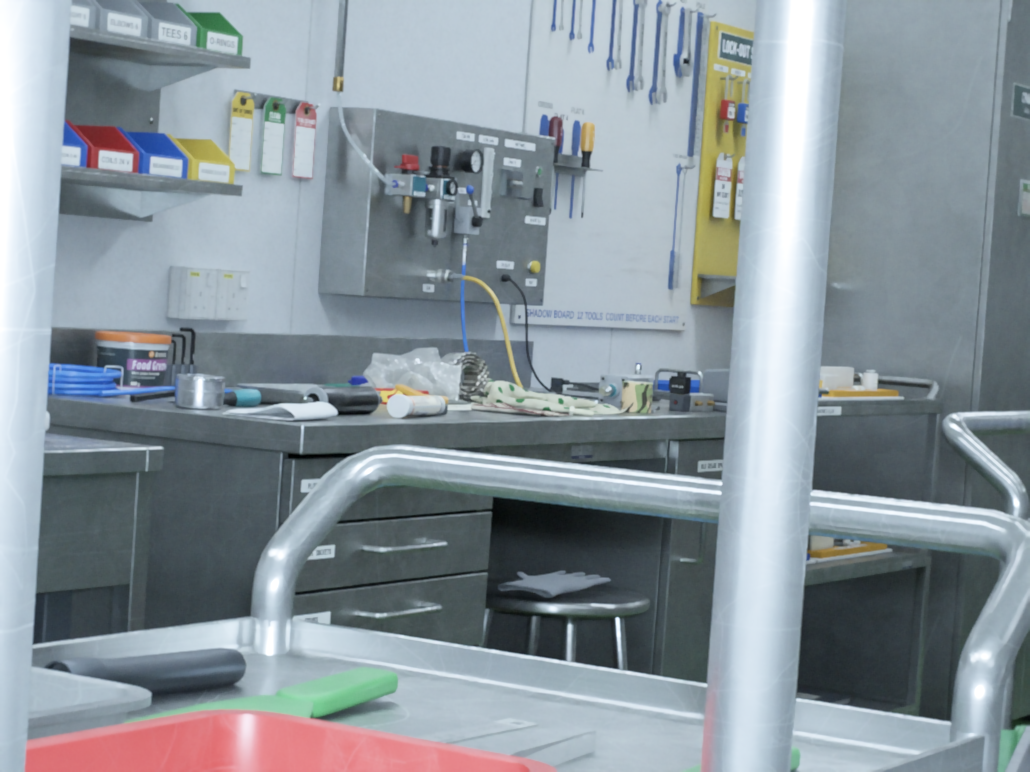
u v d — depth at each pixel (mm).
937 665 5732
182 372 3888
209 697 1290
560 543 4330
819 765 1217
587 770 1165
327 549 3361
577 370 5227
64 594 3087
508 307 4971
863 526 1342
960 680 1229
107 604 3443
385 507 3473
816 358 727
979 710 1221
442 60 4696
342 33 4359
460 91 4758
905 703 5581
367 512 3436
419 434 3495
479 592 3704
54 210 447
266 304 4292
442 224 4465
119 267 3955
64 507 2964
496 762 969
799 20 717
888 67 5792
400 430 3453
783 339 722
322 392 3470
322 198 4406
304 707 1230
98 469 2993
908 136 5767
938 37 5728
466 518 3656
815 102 719
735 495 727
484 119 4839
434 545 3513
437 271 4515
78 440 3111
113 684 1077
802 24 718
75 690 1081
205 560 3354
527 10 4941
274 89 4261
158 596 3396
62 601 3084
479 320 4883
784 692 729
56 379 3544
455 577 3644
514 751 1200
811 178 720
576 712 1322
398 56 4571
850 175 5842
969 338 5690
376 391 3599
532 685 1371
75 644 1319
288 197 4320
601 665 4288
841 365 5855
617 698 1344
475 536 3682
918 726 1255
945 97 5719
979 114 5677
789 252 720
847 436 5847
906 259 5770
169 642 1386
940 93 5726
